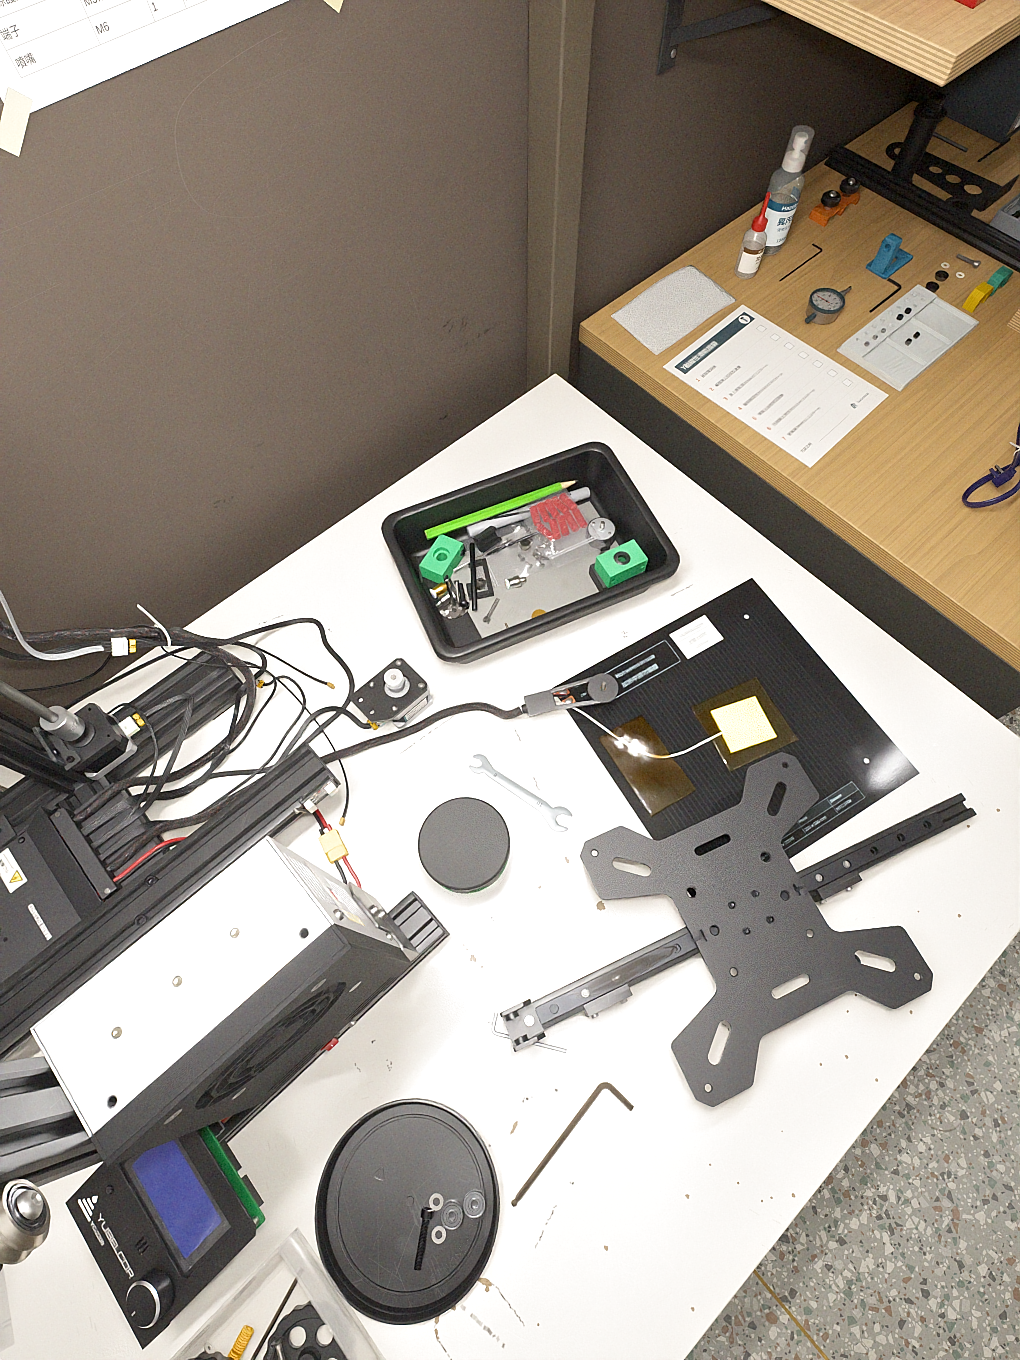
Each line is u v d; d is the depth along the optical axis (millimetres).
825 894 537
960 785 617
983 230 887
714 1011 491
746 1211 495
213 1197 430
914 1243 1094
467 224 654
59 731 531
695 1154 509
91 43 391
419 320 694
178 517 659
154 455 597
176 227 486
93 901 533
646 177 776
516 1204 496
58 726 527
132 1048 280
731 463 810
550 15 531
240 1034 281
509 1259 486
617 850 537
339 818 613
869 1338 1049
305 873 330
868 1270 1082
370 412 736
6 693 480
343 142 524
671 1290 477
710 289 877
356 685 665
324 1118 521
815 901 549
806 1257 1089
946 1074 1187
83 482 570
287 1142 515
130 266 483
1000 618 684
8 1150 239
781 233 873
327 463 744
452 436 859
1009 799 611
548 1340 468
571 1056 536
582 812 612
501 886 588
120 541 633
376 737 633
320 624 689
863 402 798
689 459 862
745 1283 1077
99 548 623
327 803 619
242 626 692
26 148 403
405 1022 547
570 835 604
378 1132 516
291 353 620
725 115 795
